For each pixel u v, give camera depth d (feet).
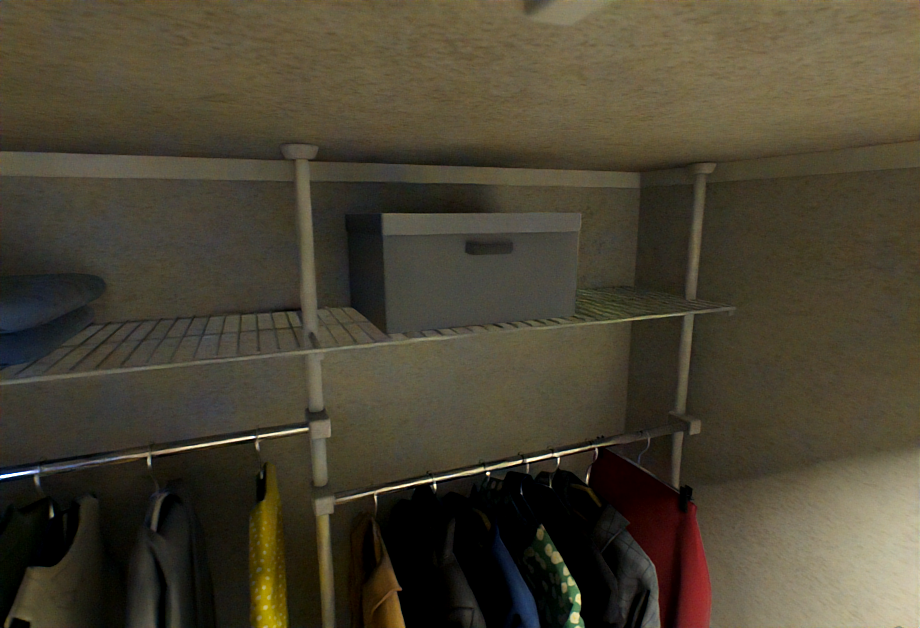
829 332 3.444
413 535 3.586
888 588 3.233
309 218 2.982
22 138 2.619
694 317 4.498
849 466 3.393
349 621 4.652
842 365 3.384
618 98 1.803
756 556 4.106
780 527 3.891
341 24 1.094
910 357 3.026
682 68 1.438
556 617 3.374
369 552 3.742
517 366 4.831
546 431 5.105
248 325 3.847
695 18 1.072
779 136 2.706
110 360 3.545
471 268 3.130
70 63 1.357
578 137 2.698
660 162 4.009
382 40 1.195
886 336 3.133
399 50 1.267
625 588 3.575
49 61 1.339
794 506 3.773
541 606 3.611
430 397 4.542
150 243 3.506
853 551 3.411
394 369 4.362
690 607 3.799
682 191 4.511
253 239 3.750
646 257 4.987
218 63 1.365
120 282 3.482
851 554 3.425
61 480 3.567
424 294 3.038
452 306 3.126
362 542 3.611
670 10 1.029
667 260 4.738
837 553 3.510
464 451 4.782
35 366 3.387
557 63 1.383
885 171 3.070
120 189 3.384
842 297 3.350
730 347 4.178
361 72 1.458
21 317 2.310
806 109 2.012
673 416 4.477
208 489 3.959
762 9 1.027
